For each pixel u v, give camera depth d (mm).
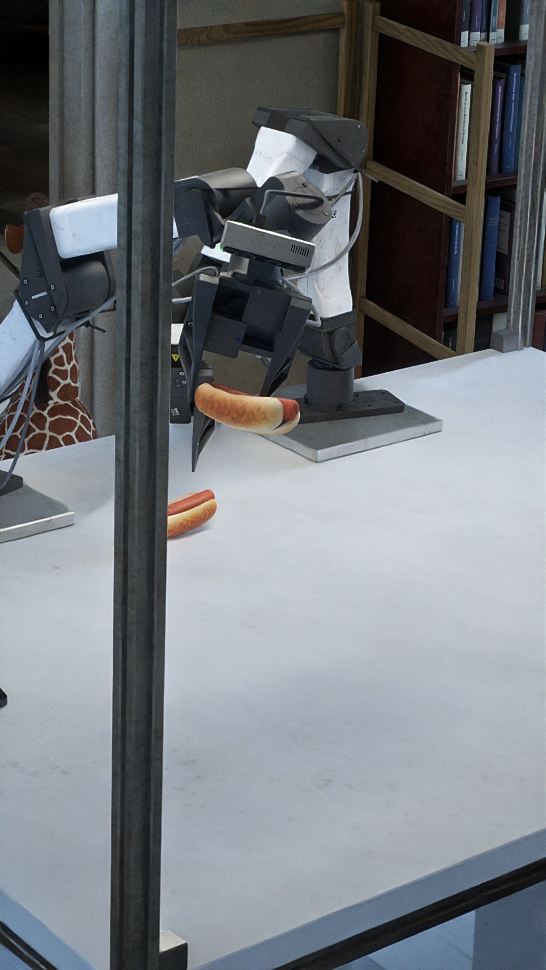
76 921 1976
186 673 2423
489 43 4377
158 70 1617
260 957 1961
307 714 2346
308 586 2640
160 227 1655
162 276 1668
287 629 2532
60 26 4509
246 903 2012
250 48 4721
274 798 2185
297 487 2922
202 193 2358
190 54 4635
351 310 3061
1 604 2567
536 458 3046
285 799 2184
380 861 2085
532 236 3419
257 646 2490
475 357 3428
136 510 1723
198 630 2522
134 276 1660
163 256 1663
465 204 4921
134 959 1868
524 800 2197
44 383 4417
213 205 2357
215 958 1931
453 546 2763
